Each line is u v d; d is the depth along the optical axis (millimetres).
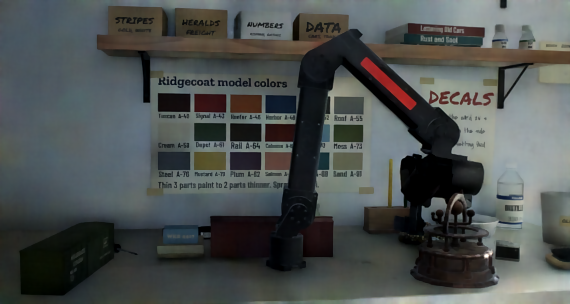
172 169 1379
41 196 1340
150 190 1374
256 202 1417
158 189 1376
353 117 1438
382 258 1091
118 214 1369
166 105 1368
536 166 1525
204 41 1206
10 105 1318
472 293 869
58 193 1345
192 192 1390
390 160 1355
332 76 977
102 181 1359
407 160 1129
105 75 1346
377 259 1082
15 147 1325
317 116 982
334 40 959
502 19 1486
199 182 1391
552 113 1523
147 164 1372
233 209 1410
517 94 1504
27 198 1336
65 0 1322
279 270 995
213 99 1384
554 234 1223
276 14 1254
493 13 1481
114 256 1082
